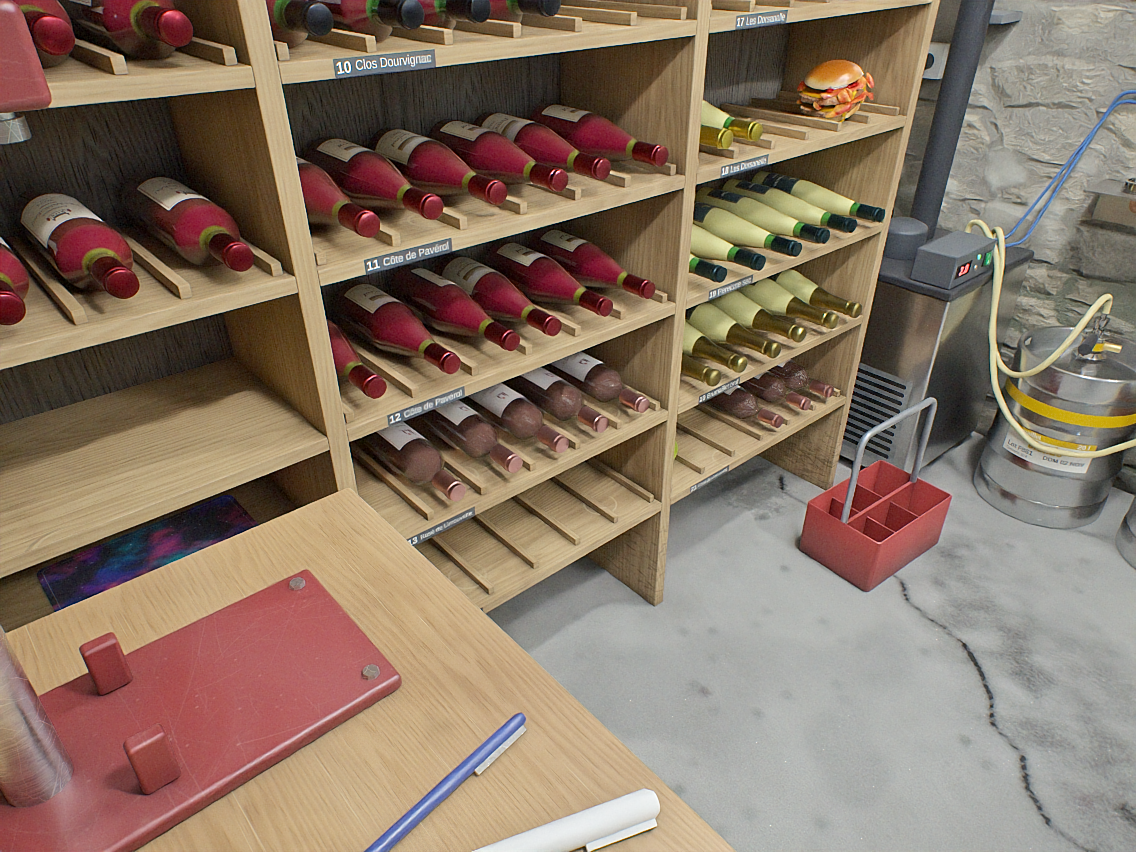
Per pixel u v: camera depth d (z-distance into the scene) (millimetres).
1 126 323
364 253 1014
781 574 1929
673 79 1271
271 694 508
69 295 857
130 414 1120
